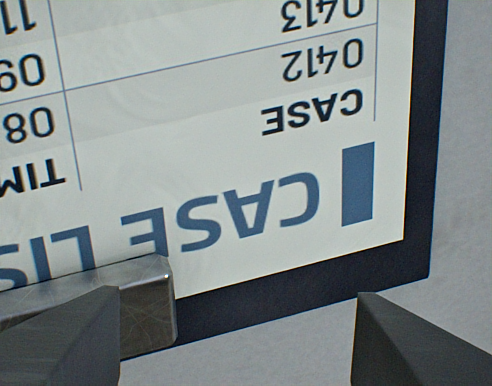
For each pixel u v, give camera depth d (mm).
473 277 296
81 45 214
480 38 251
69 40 213
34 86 216
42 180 230
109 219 241
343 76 239
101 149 230
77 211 237
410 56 241
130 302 245
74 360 95
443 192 275
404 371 93
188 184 242
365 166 256
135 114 227
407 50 240
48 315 102
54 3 208
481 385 88
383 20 234
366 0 229
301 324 286
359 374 111
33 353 92
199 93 229
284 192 252
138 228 245
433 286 293
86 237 242
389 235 271
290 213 257
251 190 249
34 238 237
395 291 290
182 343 272
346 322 291
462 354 95
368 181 259
